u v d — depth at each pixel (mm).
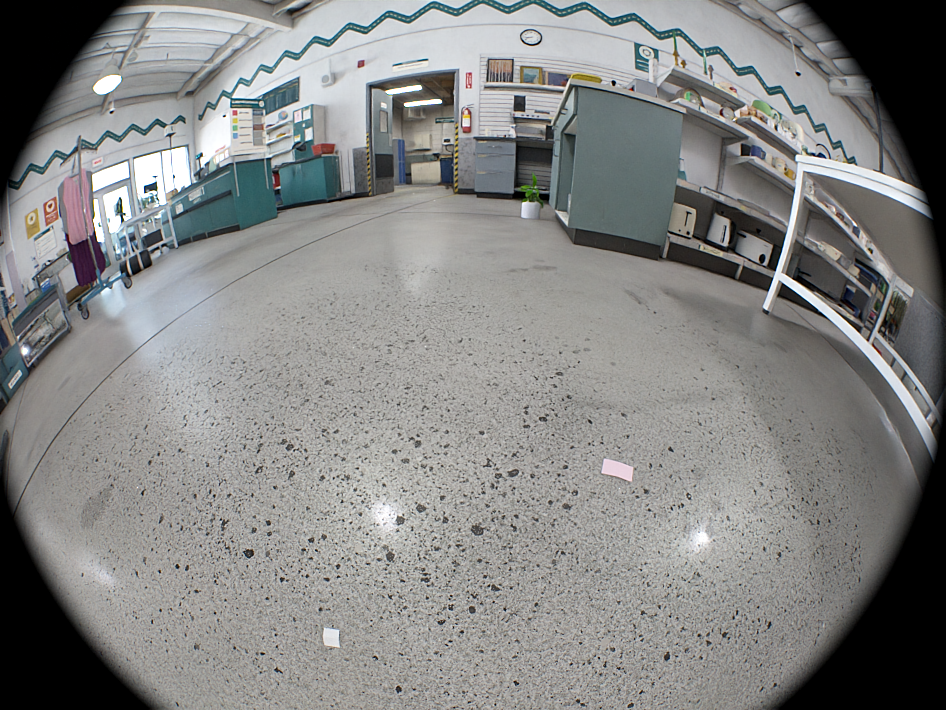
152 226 3562
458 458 332
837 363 449
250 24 1624
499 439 357
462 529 253
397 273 874
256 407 377
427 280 819
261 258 1184
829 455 194
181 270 1280
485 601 186
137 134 1918
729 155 1047
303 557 204
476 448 345
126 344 508
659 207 1055
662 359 504
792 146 574
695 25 1133
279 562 192
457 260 988
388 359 498
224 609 120
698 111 809
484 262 973
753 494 219
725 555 167
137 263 1698
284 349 516
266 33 2140
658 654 100
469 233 1395
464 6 2057
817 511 130
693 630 107
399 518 261
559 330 591
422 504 277
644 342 558
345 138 3735
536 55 2464
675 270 1111
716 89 686
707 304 783
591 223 1205
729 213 1285
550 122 3084
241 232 2360
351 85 3122
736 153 1010
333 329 583
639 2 1276
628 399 412
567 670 114
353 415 384
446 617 172
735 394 398
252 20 1398
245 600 140
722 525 202
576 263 1021
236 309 685
